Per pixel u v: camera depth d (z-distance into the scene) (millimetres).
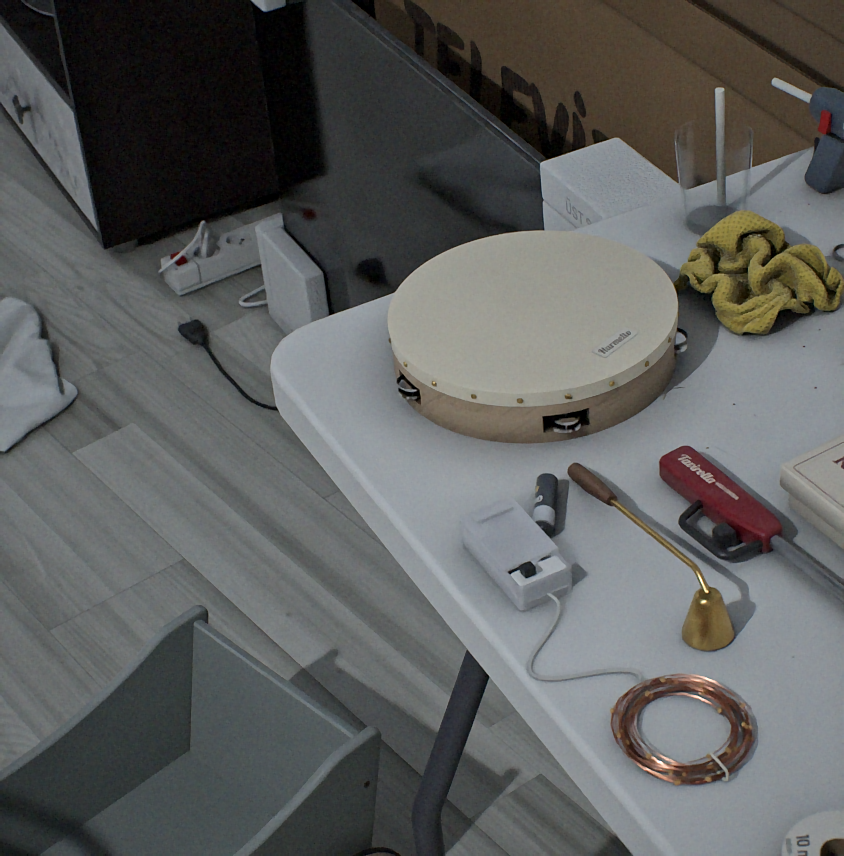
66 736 1926
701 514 1285
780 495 1292
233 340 2827
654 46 2033
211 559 2454
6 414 2712
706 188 1602
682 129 2041
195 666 2008
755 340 1430
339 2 2274
